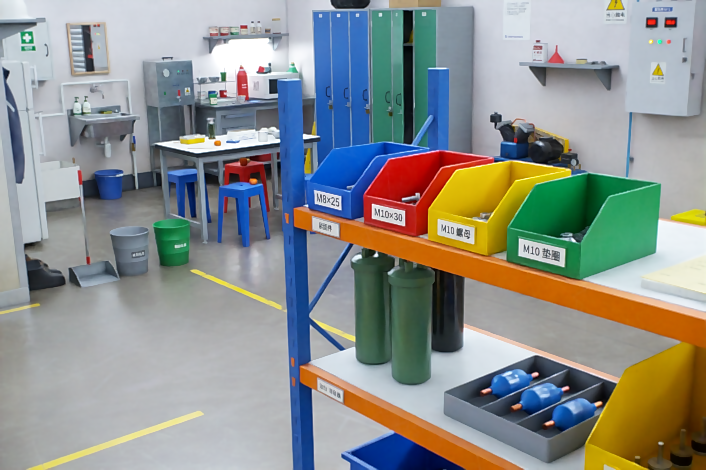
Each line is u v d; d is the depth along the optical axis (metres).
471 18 7.724
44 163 8.376
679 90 6.122
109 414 3.920
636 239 1.454
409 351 1.868
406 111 8.220
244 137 7.225
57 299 5.541
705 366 1.605
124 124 8.451
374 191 1.754
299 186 1.918
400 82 7.820
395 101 8.015
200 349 4.665
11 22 5.211
